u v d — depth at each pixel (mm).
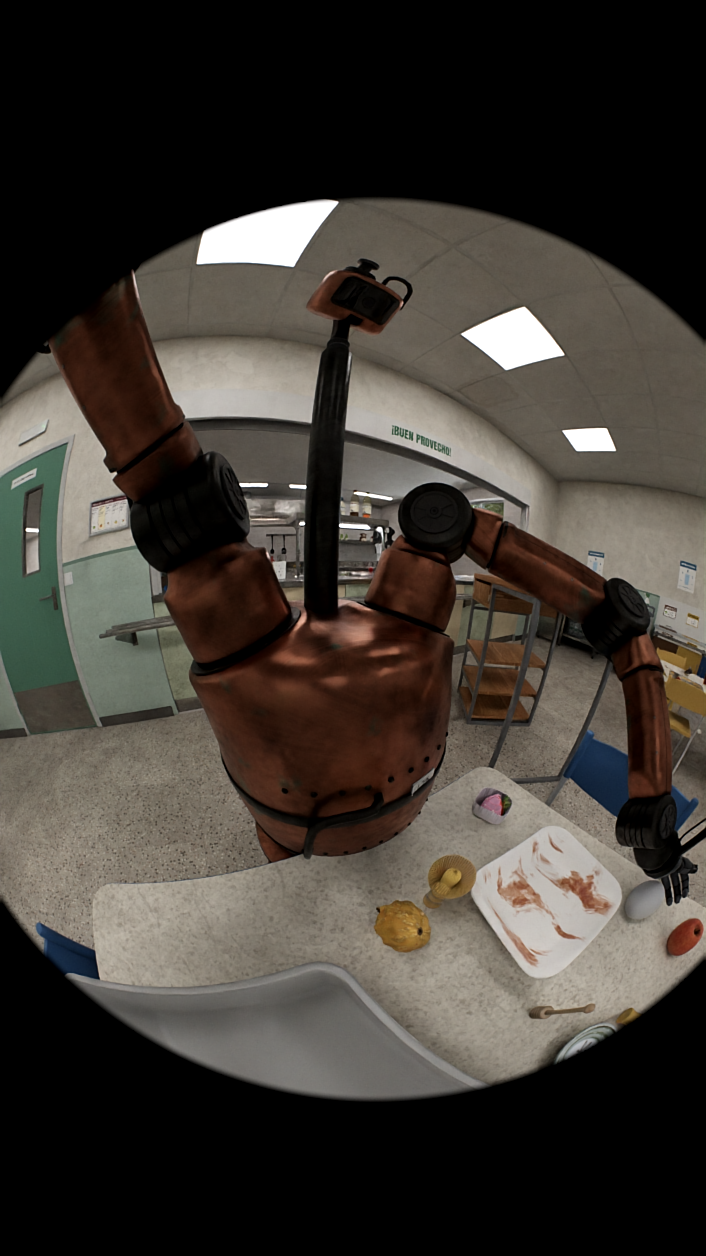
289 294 415
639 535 2245
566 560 288
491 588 1362
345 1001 88
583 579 271
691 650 1572
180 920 134
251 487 5031
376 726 228
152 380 62
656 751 162
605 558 2870
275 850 395
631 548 2428
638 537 2270
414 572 325
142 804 754
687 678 900
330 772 222
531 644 873
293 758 214
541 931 143
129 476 115
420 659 260
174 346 486
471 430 1992
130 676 1226
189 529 181
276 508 5473
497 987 86
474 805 359
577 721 1604
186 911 151
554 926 142
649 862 109
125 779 840
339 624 304
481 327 673
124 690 1214
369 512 2162
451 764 1298
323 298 125
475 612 2846
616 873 178
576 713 1711
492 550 318
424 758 280
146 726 1286
